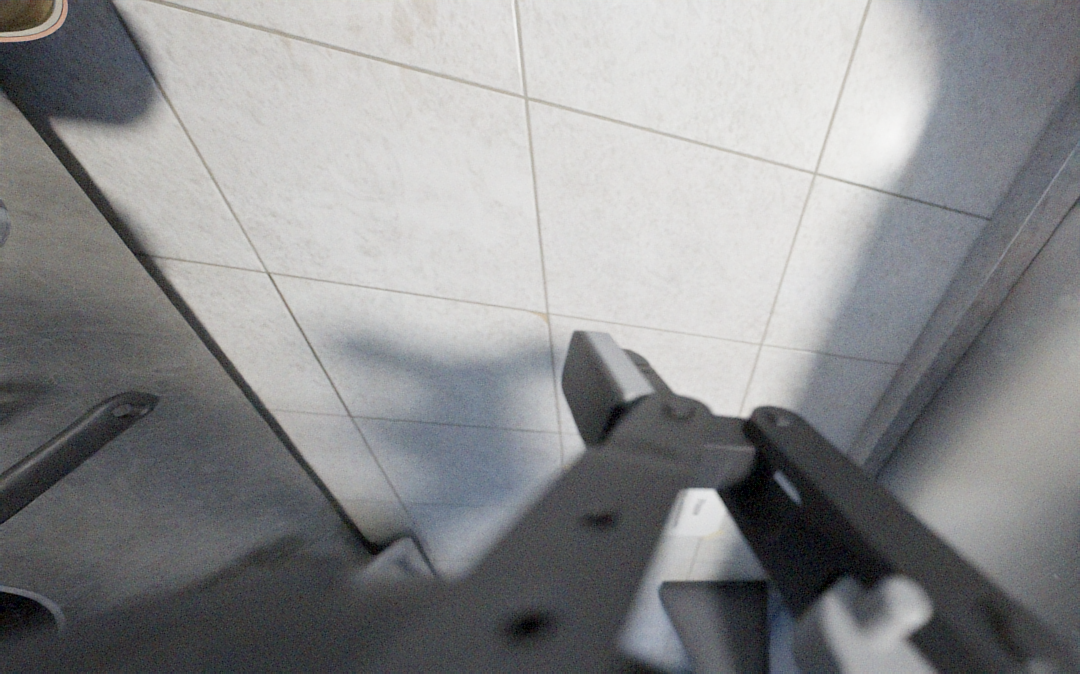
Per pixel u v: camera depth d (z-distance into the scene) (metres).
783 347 0.370
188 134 0.224
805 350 0.375
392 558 0.448
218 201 0.246
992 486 0.272
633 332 0.341
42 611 0.226
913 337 0.377
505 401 0.377
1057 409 0.235
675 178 0.265
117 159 0.228
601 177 0.260
